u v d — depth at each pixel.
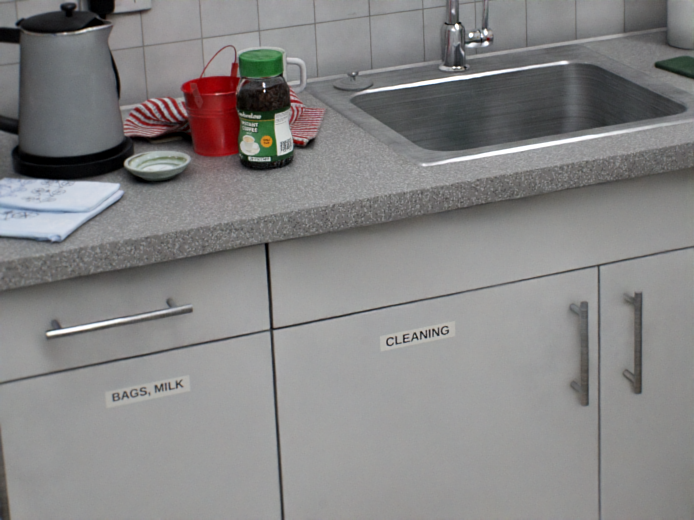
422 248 2.737
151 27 3.083
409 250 2.729
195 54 3.126
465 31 3.244
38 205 2.603
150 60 3.097
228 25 3.136
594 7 3.415
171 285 2.590
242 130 2.766
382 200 2.644
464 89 3.221
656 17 3.475
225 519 2.723
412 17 3.271
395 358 2.768
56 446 2.584
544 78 3.279
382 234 2.704
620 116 3.209
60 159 2.751
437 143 3.220
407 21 3.269
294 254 2.655
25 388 2.543
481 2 3.318
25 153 2.777
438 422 2.828
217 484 2.702
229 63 3.155
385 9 3.246
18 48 3.002
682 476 3.048
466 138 3.241
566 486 2.958
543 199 2.799
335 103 3.077
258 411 2.698
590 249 2.857
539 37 3.385
